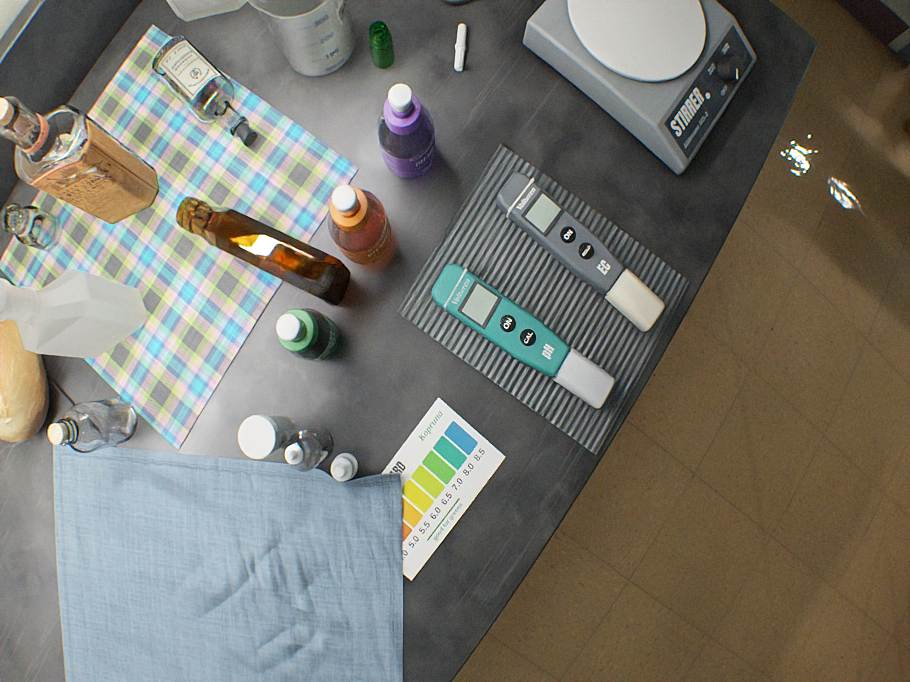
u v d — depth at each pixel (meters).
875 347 1.406
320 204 0.493
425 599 0.472
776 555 1.362
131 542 0.469
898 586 1.358
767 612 1.351
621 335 0.487
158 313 0.484
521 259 0.490
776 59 0.513
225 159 0.495
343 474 0.447
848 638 1.346
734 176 0.502
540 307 0.488
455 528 0.477
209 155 0.495
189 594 0.467
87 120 0.368
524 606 1.347
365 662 0.466
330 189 0.494
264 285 0.487
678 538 1.363
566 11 0.465
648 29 0.459
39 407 0.449
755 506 1.371
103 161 0.395
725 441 1.382
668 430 1.382
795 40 0.516
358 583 0.471
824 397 1.394
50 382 0.480
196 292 0.486
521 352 0.465
